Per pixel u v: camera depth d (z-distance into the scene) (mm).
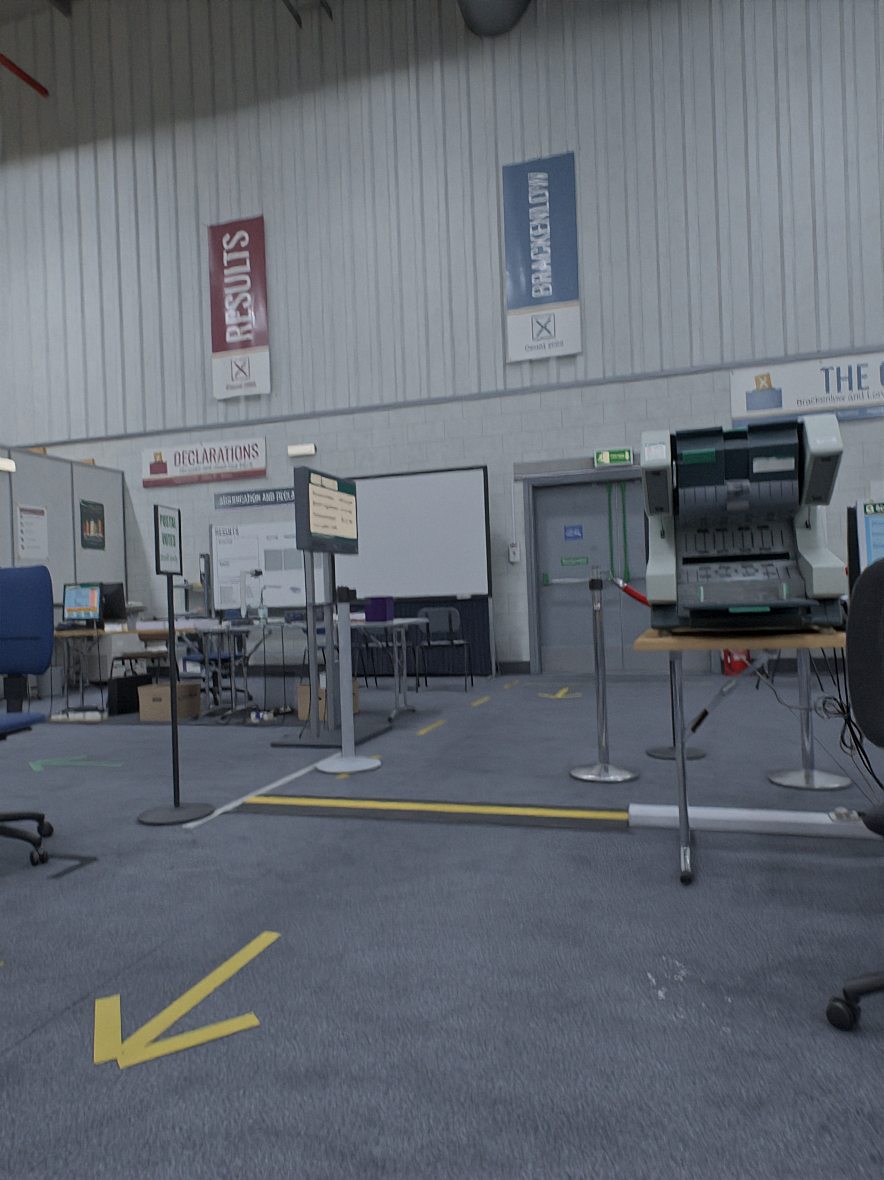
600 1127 1314
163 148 10390
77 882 2598
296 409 9812
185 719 6315
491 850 2751
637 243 8576
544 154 8867
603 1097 1391
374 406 9447
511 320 8948
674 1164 1227
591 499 8850
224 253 10058
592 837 2856
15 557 8790
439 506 8864
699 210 8410
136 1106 1419
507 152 9028
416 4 9358
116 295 10564
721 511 2426
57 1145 1327
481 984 1805
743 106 8285
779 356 8125
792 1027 1591
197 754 4777
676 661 2535
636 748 4451
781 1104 1359
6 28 11144
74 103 10789
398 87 9422
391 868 2605
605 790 3529
